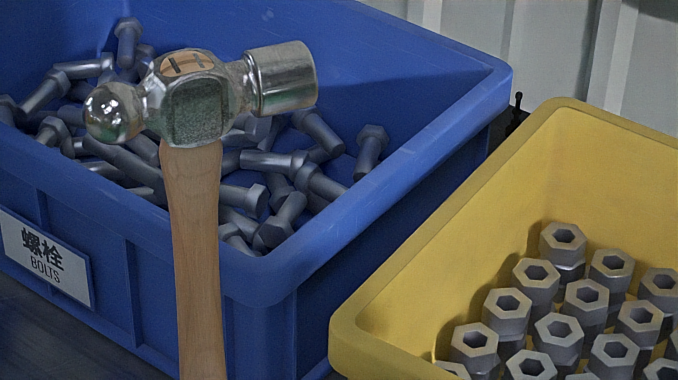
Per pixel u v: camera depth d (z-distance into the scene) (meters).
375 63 1.052
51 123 1.063
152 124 0.608
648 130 0.923
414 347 0.873
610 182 0.956
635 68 1.329
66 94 1.161
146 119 0.605
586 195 0.975
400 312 0.827
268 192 1.014
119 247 0.892
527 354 0.876
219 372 0.728
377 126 1.070
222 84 0.607
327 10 1.055
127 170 0.996
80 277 0.927
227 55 1.157
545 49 1.388
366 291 0.788
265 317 0.838
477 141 0.996
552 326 0.904
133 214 0.841
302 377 0.915
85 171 0.869
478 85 0.959
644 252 0.971
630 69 1.334
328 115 1.116
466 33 1.444
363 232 0.901
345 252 0.891
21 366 0.936
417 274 0.827
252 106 0.623
